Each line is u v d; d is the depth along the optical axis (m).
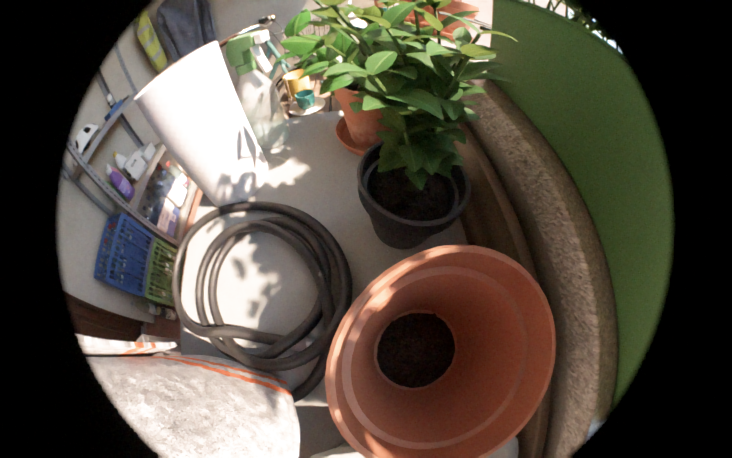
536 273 0.163
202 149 0.186
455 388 0.144
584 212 0.111
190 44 0.688
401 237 0.205
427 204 0.201
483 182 0.210
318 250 0.244
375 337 0.188
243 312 0.219
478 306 0.154
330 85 0.198
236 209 0.276
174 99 0.117
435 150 0.141
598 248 0.095
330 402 0.076
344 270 0.229
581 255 0.096
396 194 0.205
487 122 0.199
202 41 0.716
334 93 0.257
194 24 0.560
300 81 0.561
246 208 0.277
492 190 0.195
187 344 0.187
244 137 0.236
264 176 0.311
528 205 0.173
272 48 0.841
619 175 0.065
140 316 0.723
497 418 0.080
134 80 0.518
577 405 0.050
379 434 0.085
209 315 0.212
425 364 0.179
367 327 0.135
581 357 0.073
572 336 0.091
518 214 0.191
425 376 0.174
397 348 0.189
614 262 0.077
